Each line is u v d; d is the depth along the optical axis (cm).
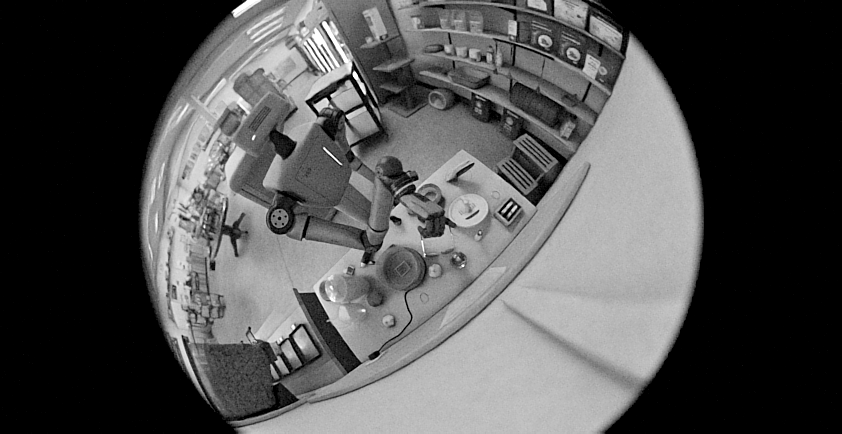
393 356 37.7
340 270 85.0
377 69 159.7
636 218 6.6
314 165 50.8
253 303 191.6
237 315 196.3
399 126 219.8
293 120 343.2
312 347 67.5
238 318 193.4
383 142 215.9
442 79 166.3
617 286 5.7
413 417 9.0
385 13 110.4
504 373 9.0
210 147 446.9
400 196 41.5
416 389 15.5
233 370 16.5
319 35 144.3
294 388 58.6
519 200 75.6
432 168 185.4
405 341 51.9
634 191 8.1
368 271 81.4
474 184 83.3
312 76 496.4
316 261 183.1
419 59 188.8
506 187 79.0
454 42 125.8
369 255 80.8
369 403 16.7
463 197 73.1
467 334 24.5
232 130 161.9
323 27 110.9
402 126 218.5
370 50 153.5
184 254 266.6
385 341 68.6
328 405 21.5
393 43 160.6
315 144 49.0
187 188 380.4
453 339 27.2
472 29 81.5
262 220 240.4
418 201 40.5
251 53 201.1
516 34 61.2
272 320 78.5
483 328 21.8
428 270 75.5
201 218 135.8
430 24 115.3
